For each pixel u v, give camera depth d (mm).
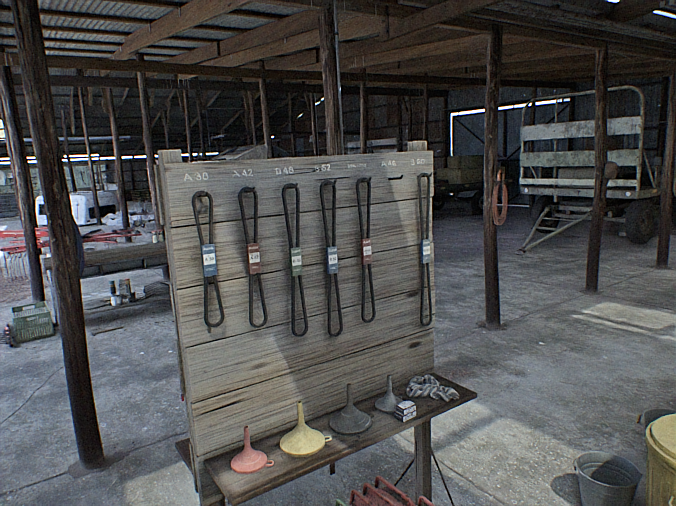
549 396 3573
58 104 18695
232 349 1683
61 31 6569
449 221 12692
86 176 26044
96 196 15647
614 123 8174
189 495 2702
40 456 3136
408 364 2162
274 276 1735
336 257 1825
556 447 2962
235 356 1693
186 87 11938
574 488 2596
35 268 6731
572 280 6597
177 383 4102
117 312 6203
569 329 4851
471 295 6158
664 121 11353
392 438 3152
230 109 21863
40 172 2660
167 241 1599
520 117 14829
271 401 1796
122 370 4419
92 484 2833
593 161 8567
